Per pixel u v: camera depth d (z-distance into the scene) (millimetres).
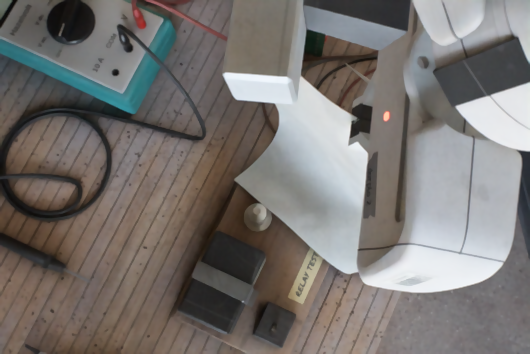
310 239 575
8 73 630
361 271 349
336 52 637
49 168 611
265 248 584
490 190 311
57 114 619
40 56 591
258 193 591
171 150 615
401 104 347
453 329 1462
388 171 346
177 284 589
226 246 538
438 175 303
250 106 625
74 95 626
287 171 603
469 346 1455
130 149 615
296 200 588
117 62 588
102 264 592
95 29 594
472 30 253
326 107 437
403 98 347
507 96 252
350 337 580
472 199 306
